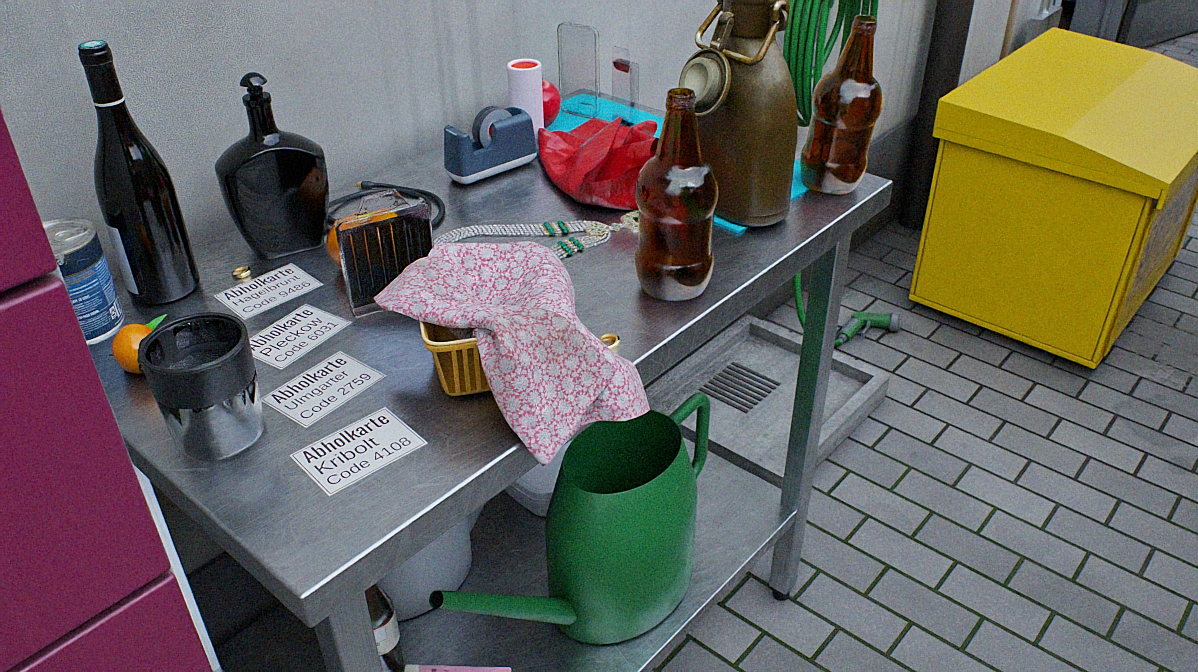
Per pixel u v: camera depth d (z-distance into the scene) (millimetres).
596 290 1129
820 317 1472
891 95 2793
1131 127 2271
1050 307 2401
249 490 855
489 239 1235
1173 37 4715
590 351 929
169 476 871
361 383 983
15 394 538
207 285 1149
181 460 888
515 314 908
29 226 510
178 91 1172
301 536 808
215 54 1190
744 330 2509
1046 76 2498
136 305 1113
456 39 1478
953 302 2582
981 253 2465
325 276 1163
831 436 2153
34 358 539
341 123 1374
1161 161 2152
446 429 922
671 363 1068
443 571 1507
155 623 675
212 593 1499
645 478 1607
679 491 1408
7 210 499
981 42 3196
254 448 902
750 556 1616
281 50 1258
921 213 3053
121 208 1036
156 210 1053
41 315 533
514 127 1368
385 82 1406
